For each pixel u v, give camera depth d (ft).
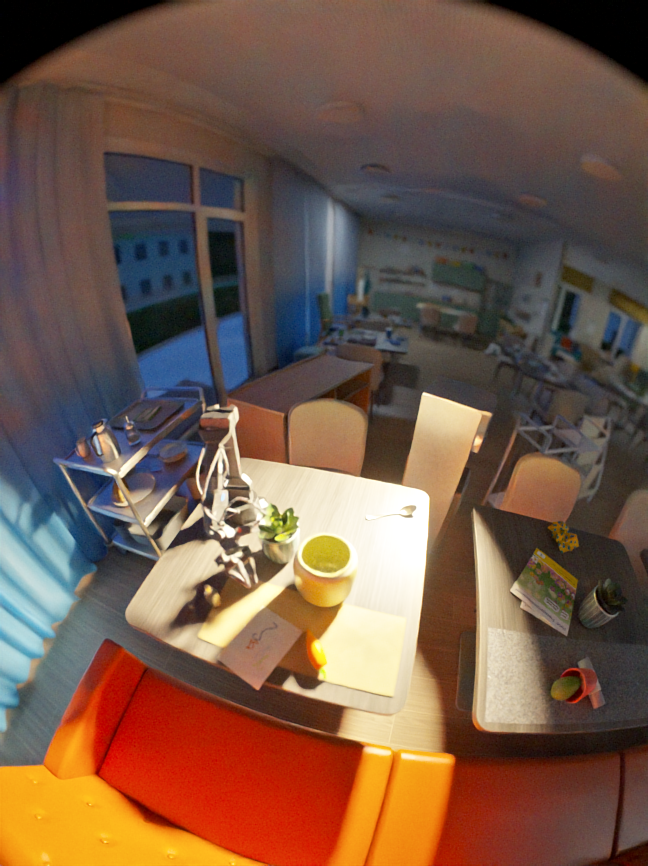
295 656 2.582
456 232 19.427
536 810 1.966
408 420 10.611
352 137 4.863
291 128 4.212
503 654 2.536
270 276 10.673
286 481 4.232
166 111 1.977
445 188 8.898
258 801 2.321
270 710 4.281
